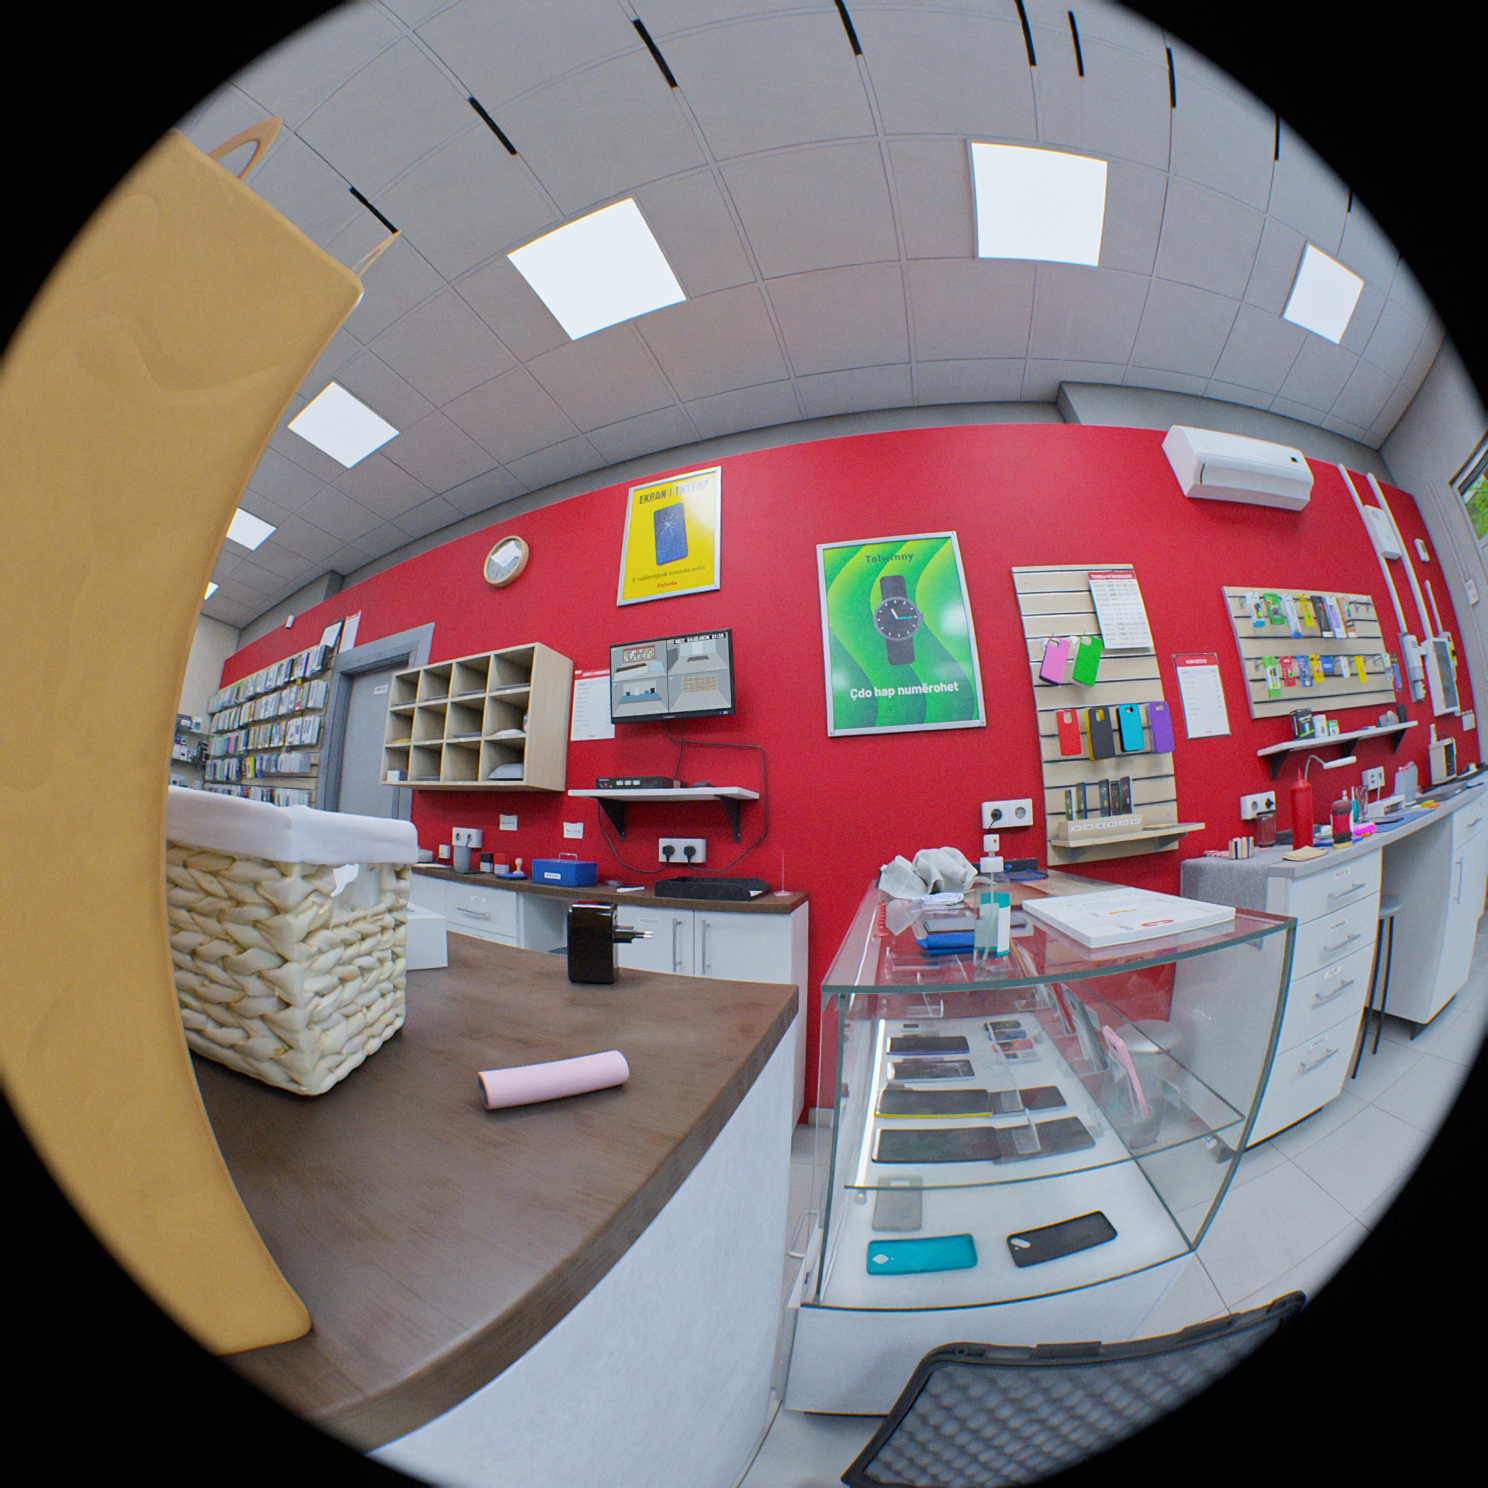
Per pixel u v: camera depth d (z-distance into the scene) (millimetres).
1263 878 764
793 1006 411
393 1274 59
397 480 2608
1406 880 526
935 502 1789
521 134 764
